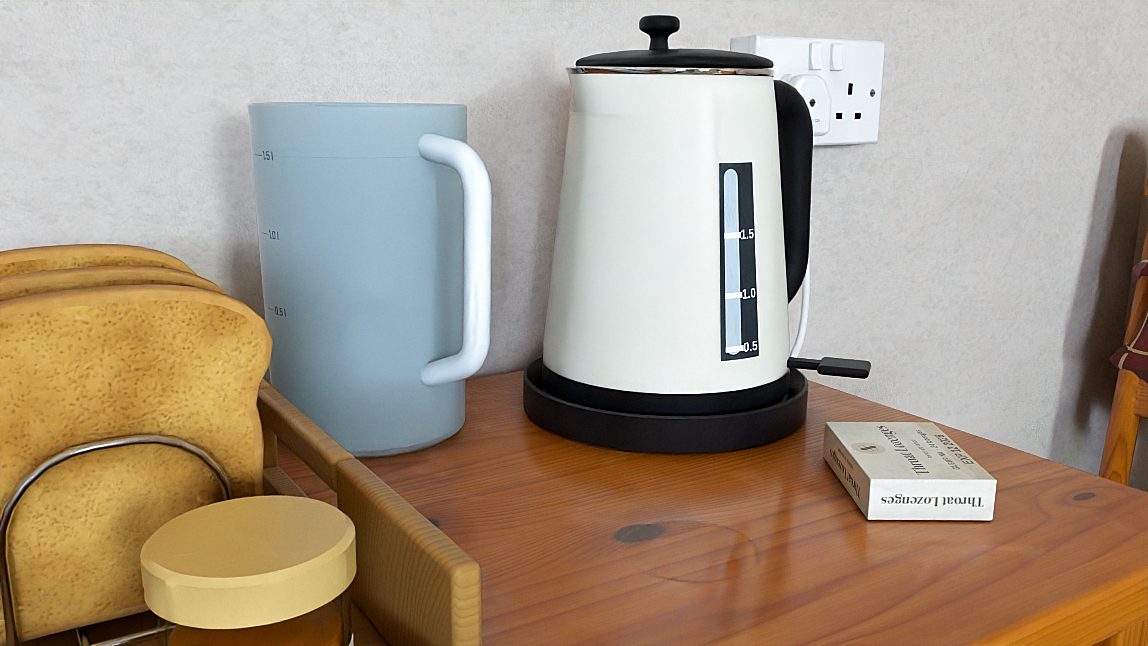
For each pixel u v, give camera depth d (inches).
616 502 19.58
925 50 36.62
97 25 22.23
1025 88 40.15
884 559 17.27
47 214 22.43
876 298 37.82
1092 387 47.17
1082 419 47.24
